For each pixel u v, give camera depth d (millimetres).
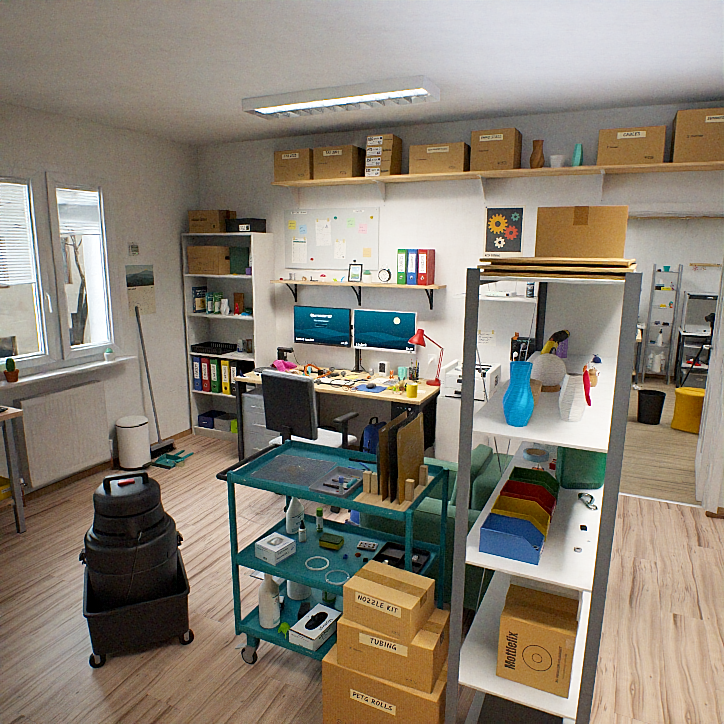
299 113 3617
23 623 2598
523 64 2771
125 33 2382
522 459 2276
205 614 2699
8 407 3372
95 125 4089
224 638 2531
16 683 2228
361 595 1715
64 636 2518
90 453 4198
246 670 2336
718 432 3669
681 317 7595
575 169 3505
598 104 3500
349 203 4525
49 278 3884
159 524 2407
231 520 2225
